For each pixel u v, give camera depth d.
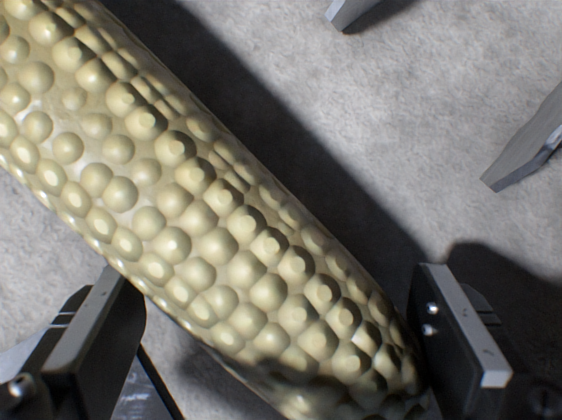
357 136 0.141
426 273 0.104
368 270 0.136
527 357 0.135
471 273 0.138
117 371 0.097
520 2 0.151
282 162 0.138
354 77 0.144
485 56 0.148
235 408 0.128
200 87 0.140
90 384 0.083
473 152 0.143
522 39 0.149
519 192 0.142
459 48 0.147
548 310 0.138
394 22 0.147
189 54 0.141
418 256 0.137
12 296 0.128
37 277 0.129
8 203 0.131
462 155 0.143
